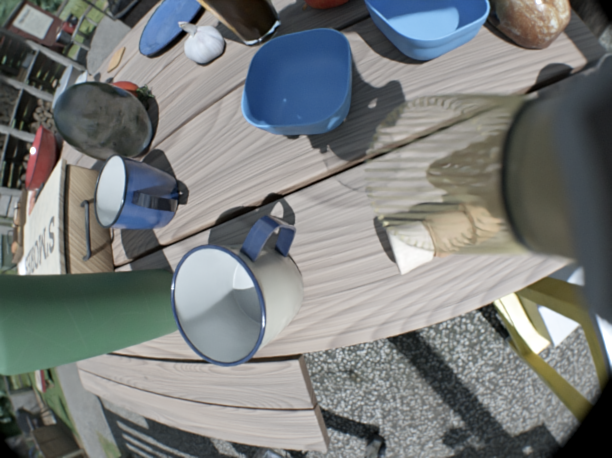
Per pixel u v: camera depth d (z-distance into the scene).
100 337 0.160
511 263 0.137
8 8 14.028
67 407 2.218
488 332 0.637
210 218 0.262
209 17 0.335
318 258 0.205
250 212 0.241
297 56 0.224
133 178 0.225
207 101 0.294
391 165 0.190
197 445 1.076
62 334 0.129
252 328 0.205
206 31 0.264
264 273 0.153
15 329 0.096
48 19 2.590
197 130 0.293
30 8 2.186
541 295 0.229
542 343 0.401
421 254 0.144
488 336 0.633
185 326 0.164
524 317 0.448
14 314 0.100
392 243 0.151
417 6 0.186
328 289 0.197
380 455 0.627
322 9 0.241
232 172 0.258
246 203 0.245
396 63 0.198
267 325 0.136
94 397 1.710
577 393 0.183
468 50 0.168
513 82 0.148
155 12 0.407
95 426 1.727
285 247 0.197
